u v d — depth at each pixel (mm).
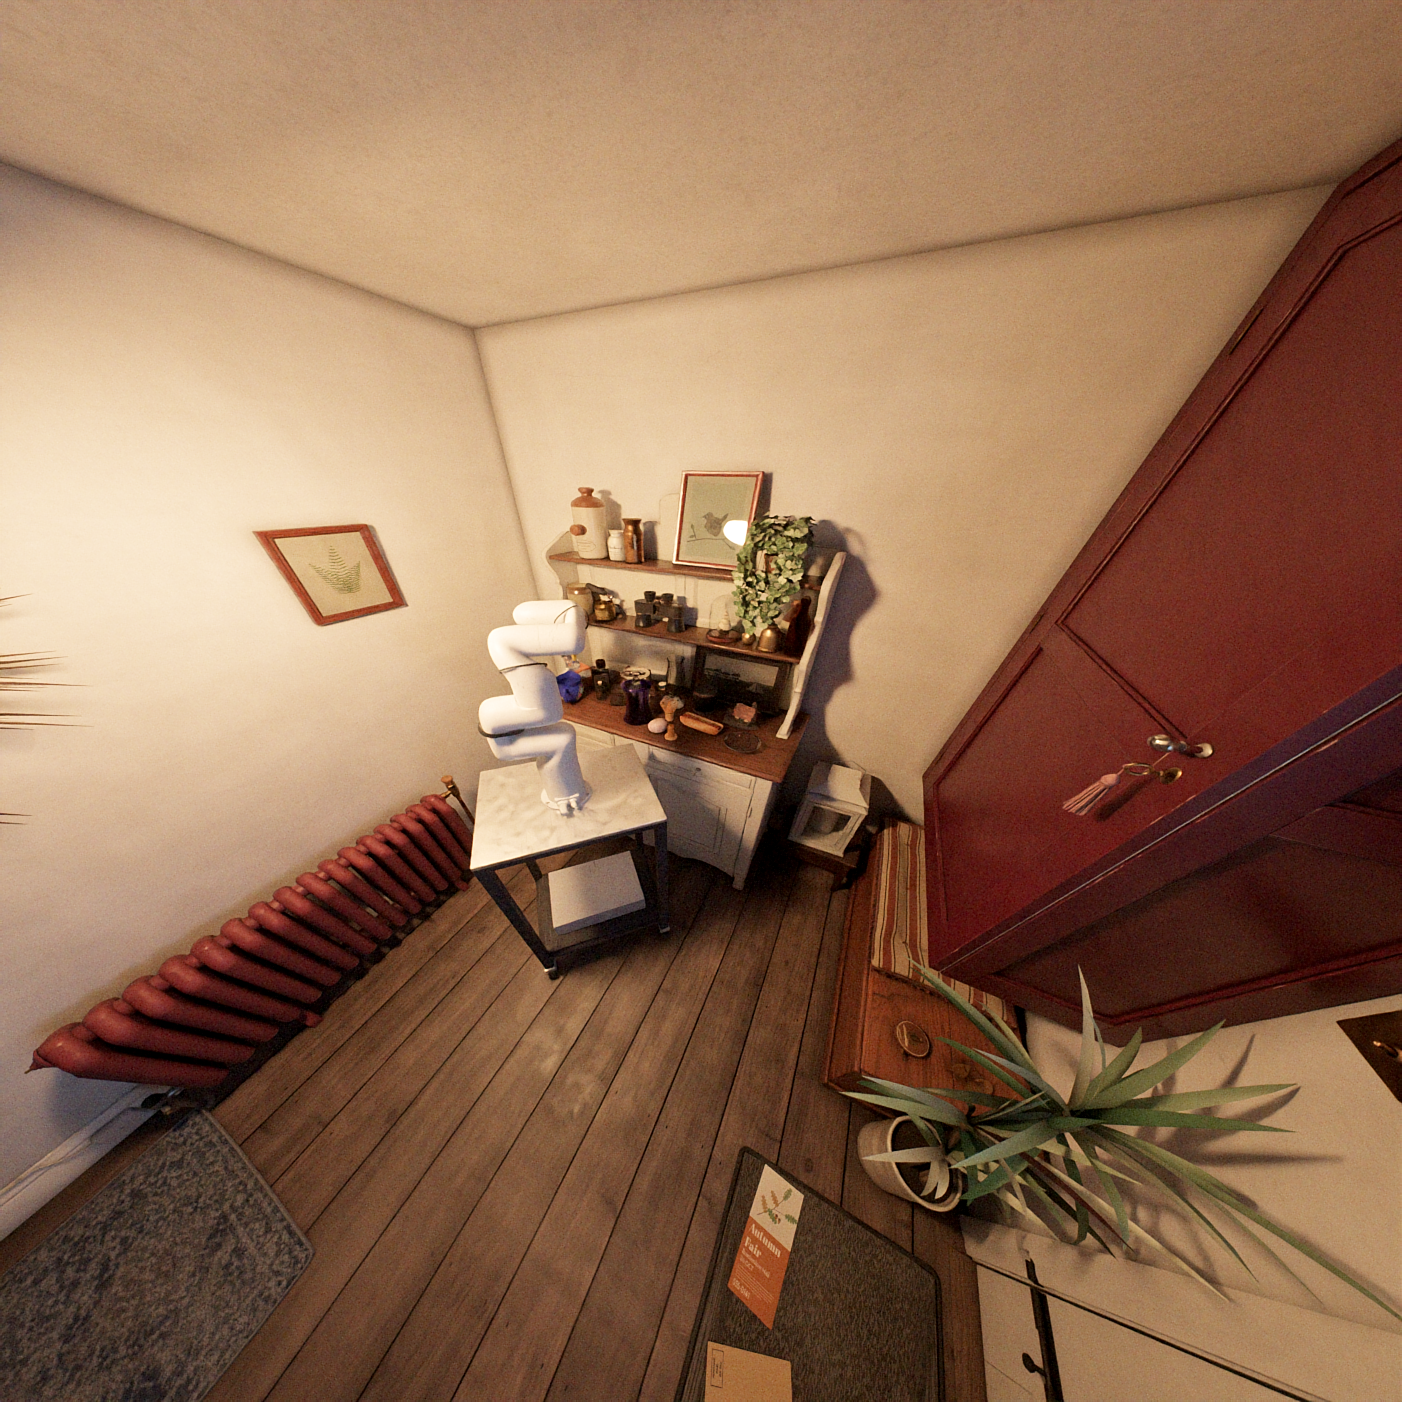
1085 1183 708
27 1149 883
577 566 1449
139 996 861
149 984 883
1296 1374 421
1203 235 595
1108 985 660
